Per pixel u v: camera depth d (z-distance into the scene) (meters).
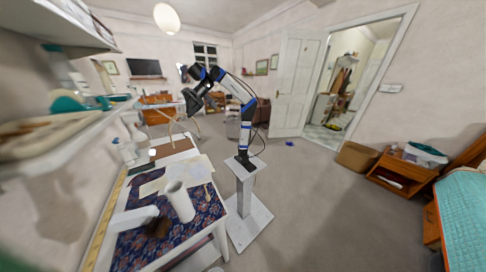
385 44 3.796
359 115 1.682
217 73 0.474
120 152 0.659
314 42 1.750
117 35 2.465
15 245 0.219
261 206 1.192
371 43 3.786
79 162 0.439
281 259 0.839
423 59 1.128
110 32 0.598
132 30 2.560
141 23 2.592
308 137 2.625
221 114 4.252
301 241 0.936
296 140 2.496
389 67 1.336
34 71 0.359
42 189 0.299
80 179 0.422
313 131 2.927
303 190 1.377
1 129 0.232
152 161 0.766
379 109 1.502
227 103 4.698
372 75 4.268
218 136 2.652
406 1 1.111
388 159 1.295
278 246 0.908
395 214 1.108
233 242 0.923
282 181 1.500
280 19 2.305
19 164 0.151
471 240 0.557
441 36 1.009
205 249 0.737
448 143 1.127
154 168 0.706
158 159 0.785
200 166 0.723
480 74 0.903
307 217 1.104
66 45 0.484
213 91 4.178
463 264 0.519
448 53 1.004
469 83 0.956
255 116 2.951
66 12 0.296
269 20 2.519
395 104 1.374
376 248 0.880
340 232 0.987
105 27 0.545
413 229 0.985
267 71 2.953
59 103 0.348
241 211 1.039
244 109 0.560
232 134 2.406
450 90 1.046
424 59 1.123
